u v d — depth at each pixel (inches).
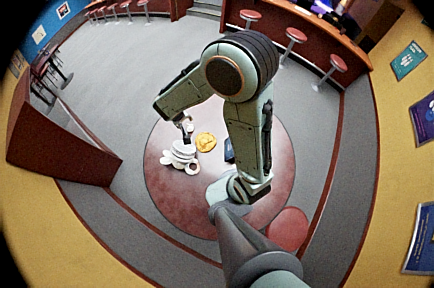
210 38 92.24
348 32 100.11
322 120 83.81
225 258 3.95
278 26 76.09
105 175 53.33
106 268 17.59
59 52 79.14
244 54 3.84
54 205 17.42
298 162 73.99
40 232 7.83
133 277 21.15
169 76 78.56
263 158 8.70
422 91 16.07
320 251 48.11
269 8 65.35
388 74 39.02
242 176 11.10
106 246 23.89
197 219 23.58
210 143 26.24
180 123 16.63
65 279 6.35
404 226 17.37
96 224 28.46
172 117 11.37
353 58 63.20
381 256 20.19
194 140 26.96
